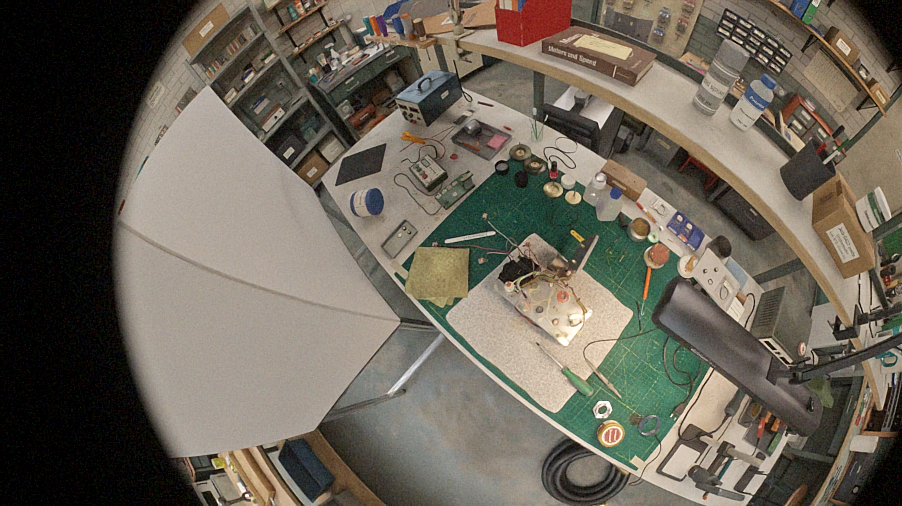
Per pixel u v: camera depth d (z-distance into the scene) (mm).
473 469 1114
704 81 293
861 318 165
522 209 739
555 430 1211
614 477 1017
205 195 157
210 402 125
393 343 1397
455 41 436
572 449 1066
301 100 1142
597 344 597
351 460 1063
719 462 333
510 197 754
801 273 1460
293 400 372
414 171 761
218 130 236
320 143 1692
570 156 812
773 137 322
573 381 548
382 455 1110
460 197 751
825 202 230
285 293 272
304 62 1121
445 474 1091
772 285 1446
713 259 622
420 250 669
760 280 624
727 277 601
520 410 1261
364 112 1780
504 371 580
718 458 342
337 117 1779
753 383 182
